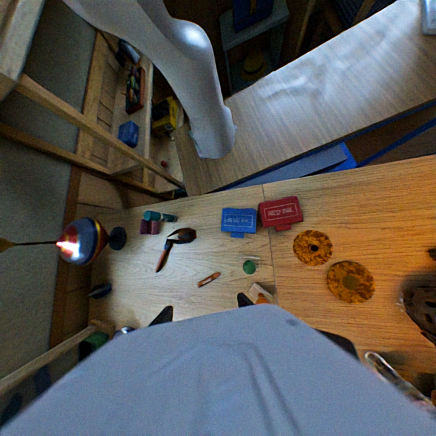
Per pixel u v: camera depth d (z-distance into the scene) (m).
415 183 0.211
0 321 0.260
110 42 0.565
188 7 0.737
